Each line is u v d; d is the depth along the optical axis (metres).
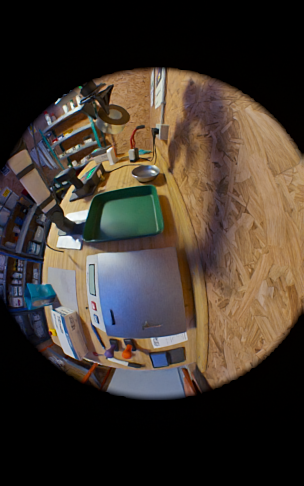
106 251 0.271
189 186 0.232
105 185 0.406
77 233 0.271
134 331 0.132
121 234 0.292
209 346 0.100
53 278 0.204
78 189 0.319
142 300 0.168
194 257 0.216
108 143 0.907
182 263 0.262
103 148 0.457
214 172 0.121
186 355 0.120
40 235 0.946
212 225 0.162
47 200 0.133
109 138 0.829
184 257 0.270
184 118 0.119
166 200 0.359
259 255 0.062
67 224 0.244
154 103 0.269
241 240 0.093
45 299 0.123
